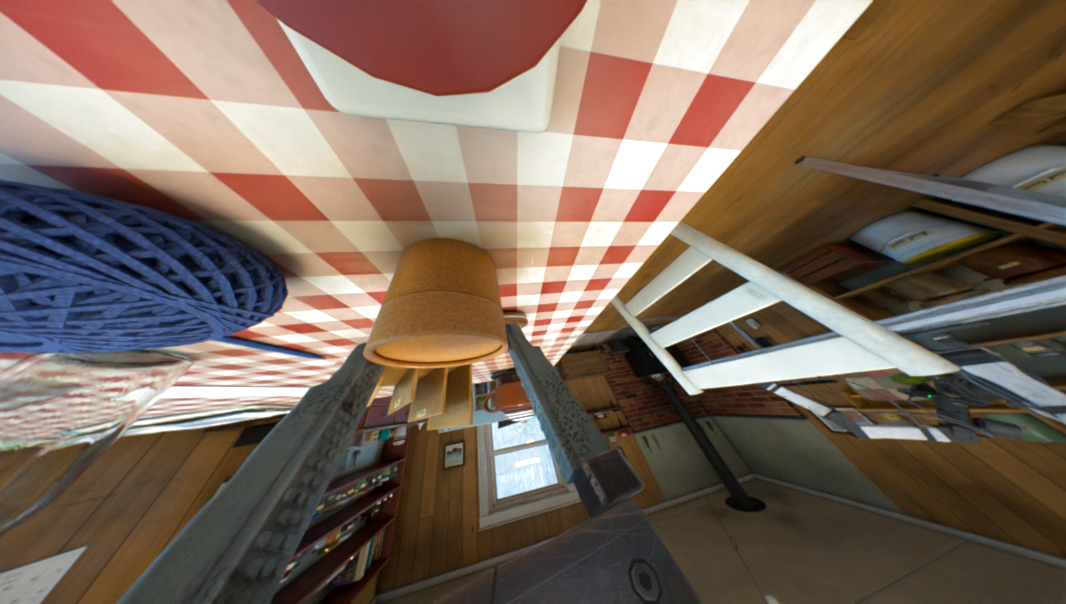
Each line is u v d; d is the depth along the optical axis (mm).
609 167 103
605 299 250
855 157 825
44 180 74
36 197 61
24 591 539
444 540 1893
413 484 2138
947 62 584
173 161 75
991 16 511
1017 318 1091
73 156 70
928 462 1390
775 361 338
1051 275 928
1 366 170
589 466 51
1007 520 1184
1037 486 1102
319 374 331
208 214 93
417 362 117
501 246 141
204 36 54
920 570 1171
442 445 2393
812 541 1476
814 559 1344
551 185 107
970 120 761
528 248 147
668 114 87
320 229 108
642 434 2671
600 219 133
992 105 722
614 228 143
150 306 72
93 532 637
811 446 1944
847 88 601
